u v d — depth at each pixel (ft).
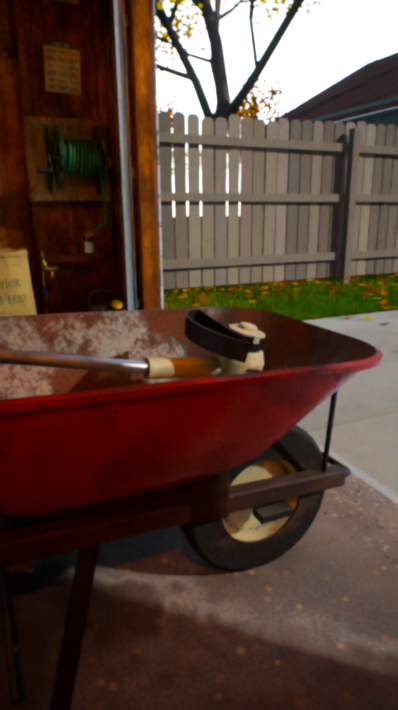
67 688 2.631
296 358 3.474
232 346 2.973
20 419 2.032
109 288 11.474
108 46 9.842
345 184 18.975
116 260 11.266
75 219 10.793
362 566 3.859
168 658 3.074
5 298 8.862
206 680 2.928
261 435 2.738
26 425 2.061
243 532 3.766
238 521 3.744
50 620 3.366
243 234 17.641
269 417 2.666
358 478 5.129
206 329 3.036
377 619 3.357
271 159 17.392
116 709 2.759
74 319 3.746
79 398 2.052
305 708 2.758
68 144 9.233
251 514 3.781
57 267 10.210
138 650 3.132
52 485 2.317
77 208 10.754
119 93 8.746
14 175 10.086
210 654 3.100
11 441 2.078
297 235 18.627
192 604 3.497
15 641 3.202
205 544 3.529
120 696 2.834
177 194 16.140
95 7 9.791
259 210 17.681
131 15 8.379
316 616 3.386
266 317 4.086
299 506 3.825
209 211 16.892
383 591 3.604
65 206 10.642
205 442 2.575
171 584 3.688
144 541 4.170
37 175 9.942
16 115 9.837
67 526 2.583
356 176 18.530
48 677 2.953
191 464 2.641
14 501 2.299
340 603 3.496
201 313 3.529
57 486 2.334
